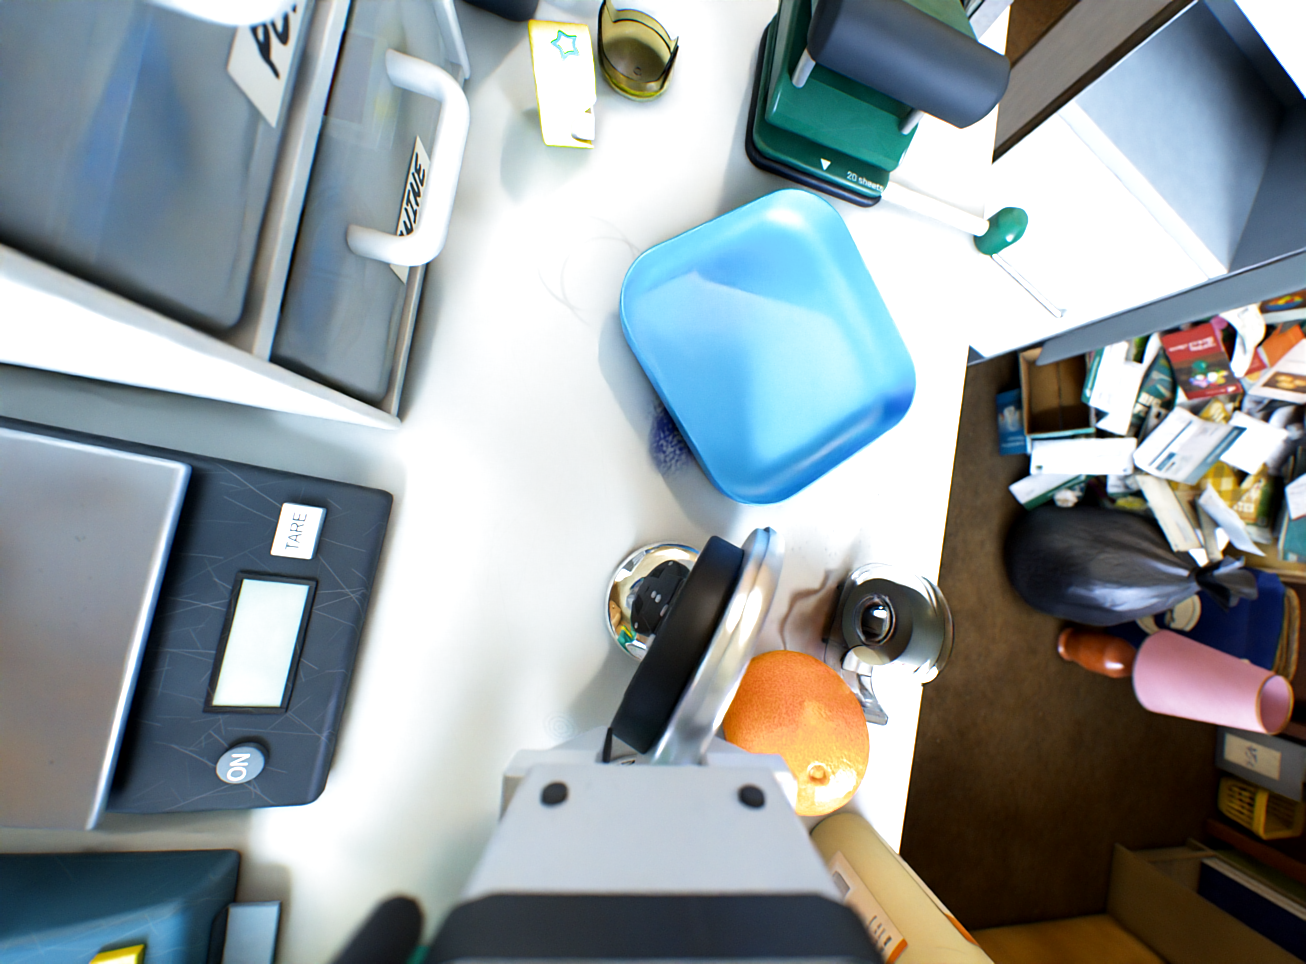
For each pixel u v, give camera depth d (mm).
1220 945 1112
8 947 137
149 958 153
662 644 127
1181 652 1024
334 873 201
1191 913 1174
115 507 153
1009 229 282
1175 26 573
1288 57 409
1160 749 1426
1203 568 936
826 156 258
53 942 142
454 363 217
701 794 85
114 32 97
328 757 191
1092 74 490
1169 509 1015
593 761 105
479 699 218
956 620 1211
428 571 213
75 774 148
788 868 66
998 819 1243
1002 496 1260
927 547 290
